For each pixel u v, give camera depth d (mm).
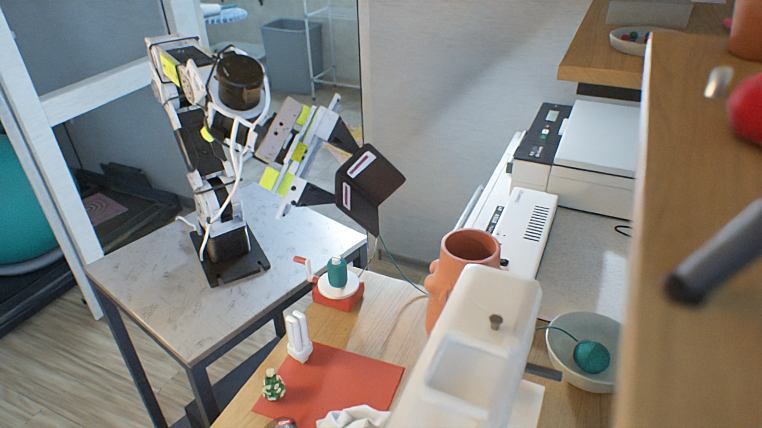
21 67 1463
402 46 1699
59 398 1684
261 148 664
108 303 1124
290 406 784
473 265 639
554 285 1033
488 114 1695
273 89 4106
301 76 3915
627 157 1196
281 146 675
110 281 1033
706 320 204
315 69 3984
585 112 1426
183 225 1197
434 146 1847
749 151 325
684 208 272
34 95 1514
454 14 1571
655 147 333
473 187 1868
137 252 1113
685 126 359
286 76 3976
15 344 1888
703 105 390
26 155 1579
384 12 1664
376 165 756
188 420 1435
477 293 594
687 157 320
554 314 965
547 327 829
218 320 934
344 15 3568
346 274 946
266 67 4392
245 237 1066
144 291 1006
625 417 171
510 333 541
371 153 742
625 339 211
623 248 1129
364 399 791
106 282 1031
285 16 4056
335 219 2534
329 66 4125
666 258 237
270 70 4011
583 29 858
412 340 892
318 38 3910
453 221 1988
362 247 1146
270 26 3959
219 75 650
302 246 1118
